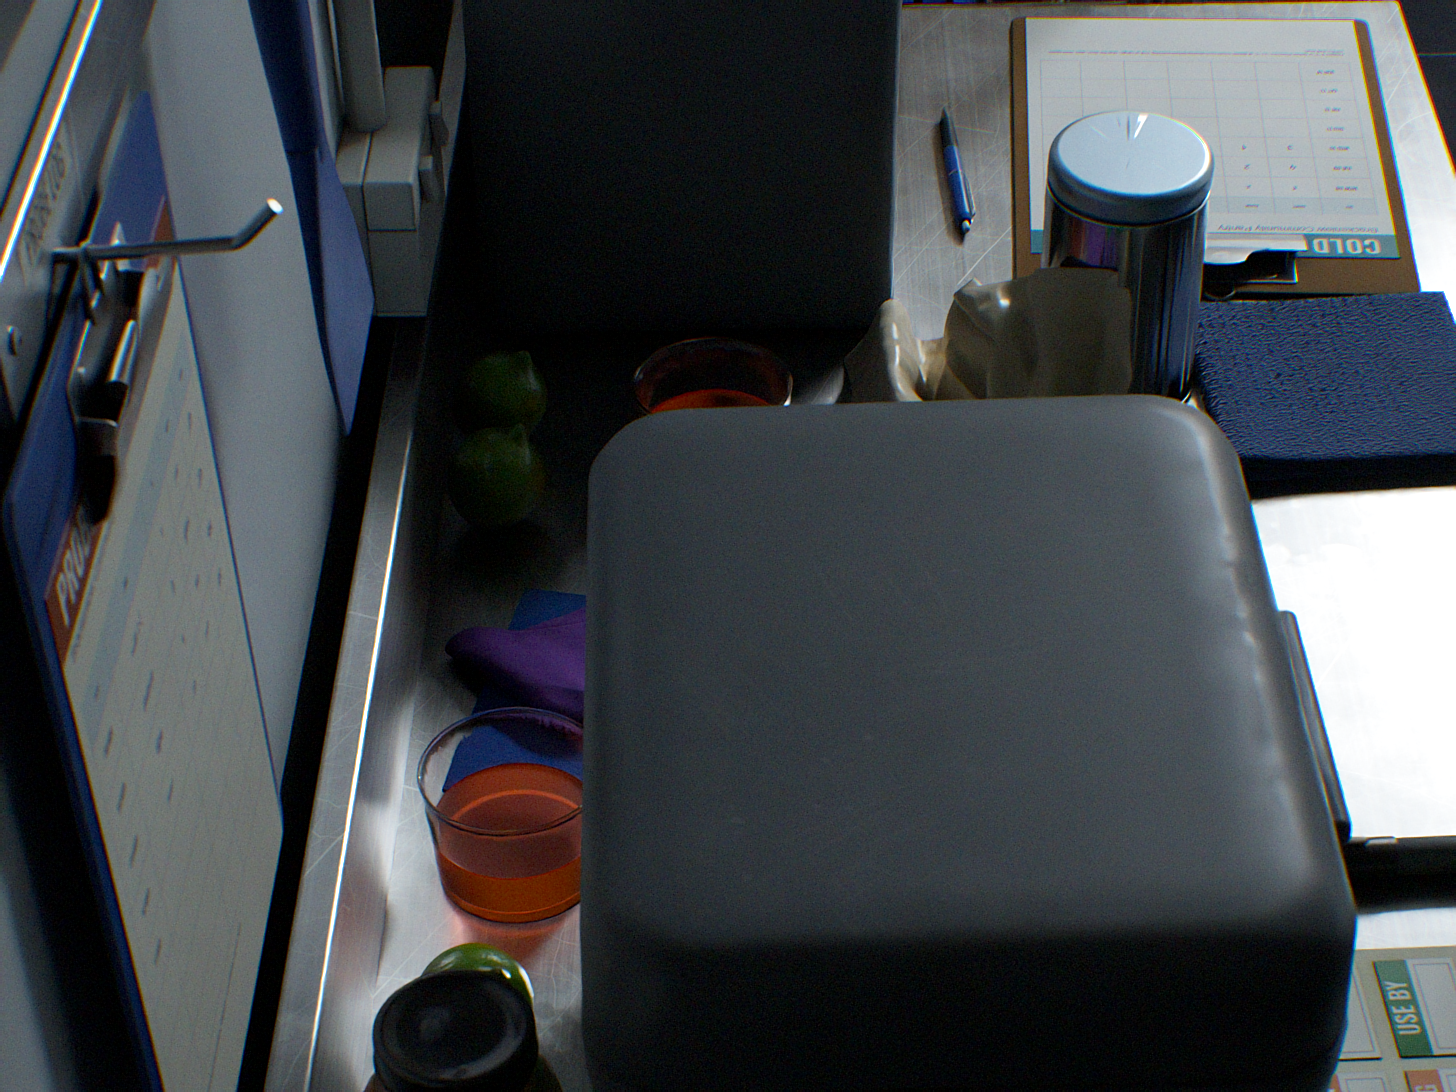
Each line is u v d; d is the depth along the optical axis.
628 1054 0.941
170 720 0.953
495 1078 1.043
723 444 1.118
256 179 1.222
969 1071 0.938
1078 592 1.045
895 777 0.974
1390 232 1.710
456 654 1.439
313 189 1.075
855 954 0.917
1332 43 1.880
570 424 1.598
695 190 1.598
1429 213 1.732
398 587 1.367
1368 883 1.315
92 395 0.858
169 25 1.052
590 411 1.606
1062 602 1.041
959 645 1.025
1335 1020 0.945
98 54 0.909
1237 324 1.628
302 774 1.324
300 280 1.329
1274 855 0.941
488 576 1.500
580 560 1.508
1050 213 1.530
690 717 1.000
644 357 1.644
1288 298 1.669
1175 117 1.816
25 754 0.847
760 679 1.014
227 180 1.159
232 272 1.167
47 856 0.871
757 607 1.044
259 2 1.030
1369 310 1.635
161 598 0.943
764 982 0.917
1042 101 1.835
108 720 0.870
